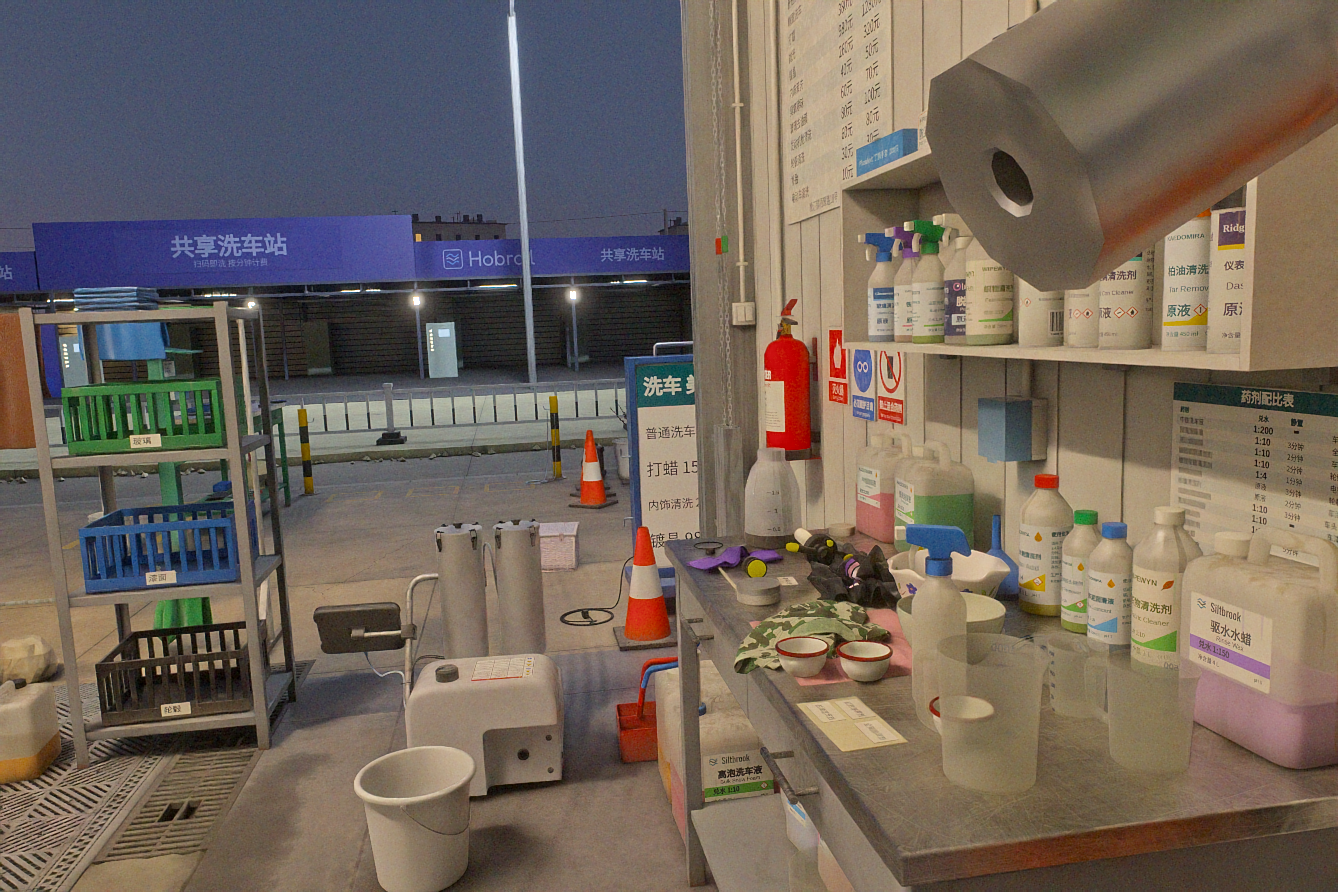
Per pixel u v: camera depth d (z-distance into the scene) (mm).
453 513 7306
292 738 3317
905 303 1985
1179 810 978
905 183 2090
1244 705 1097
